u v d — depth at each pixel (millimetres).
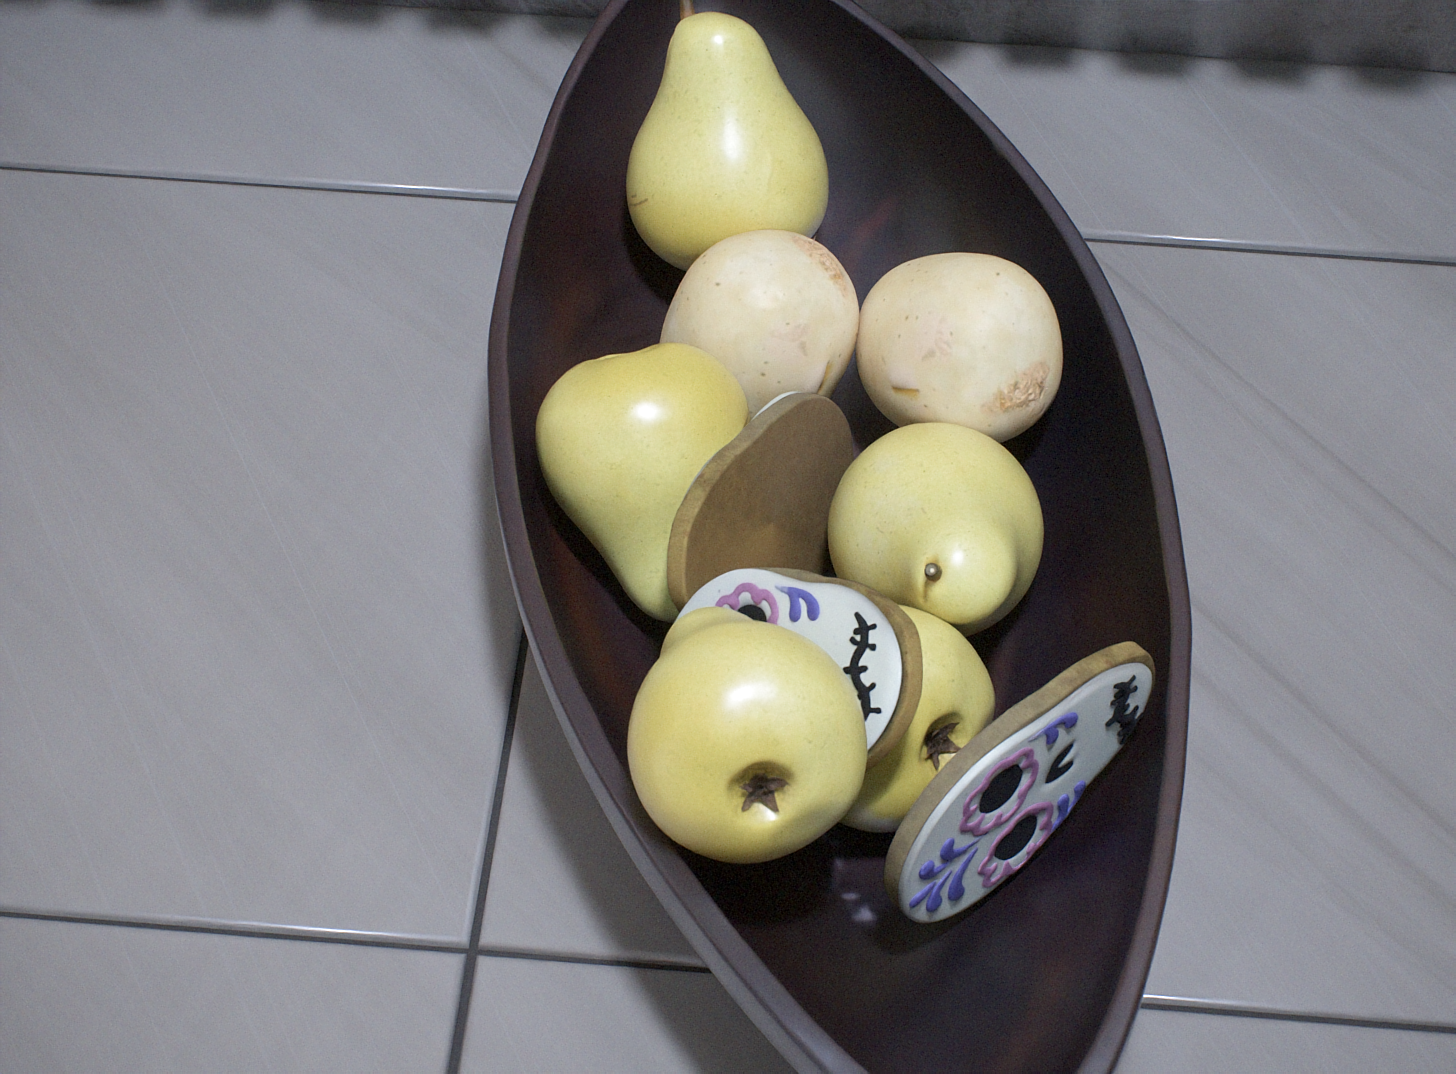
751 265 1129
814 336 1132
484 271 1254
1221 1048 1060
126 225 1269
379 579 1170
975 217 1194
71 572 1173
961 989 1038
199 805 1116
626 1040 1063
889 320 1132
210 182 1285
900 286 1136
